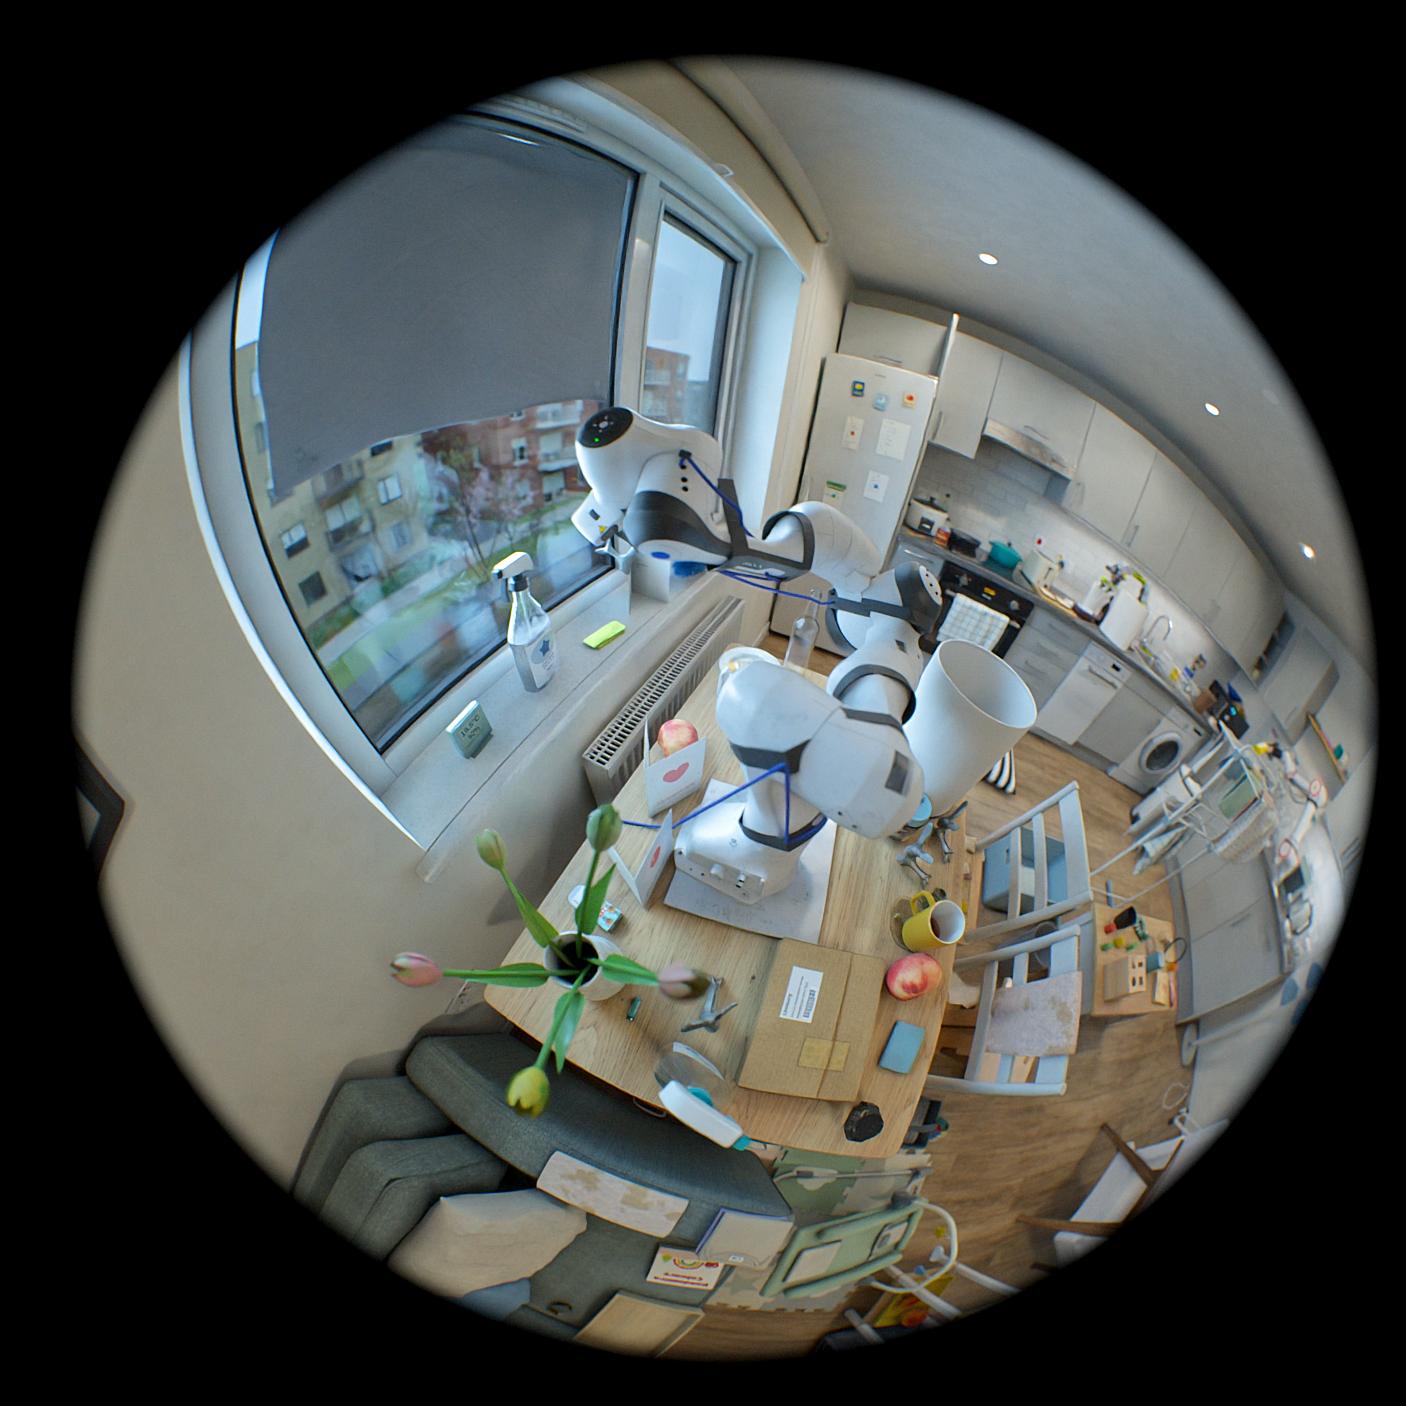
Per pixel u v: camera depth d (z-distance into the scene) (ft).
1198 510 2.304
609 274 1.228
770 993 1.466
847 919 1.881
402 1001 1.220
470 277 0.625
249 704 0.478
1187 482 2.199
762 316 2.748
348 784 0.932
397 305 0.470
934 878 2.079
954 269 1.955
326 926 0.790
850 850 2.203
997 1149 1.415
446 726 1.954
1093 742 5.988
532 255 0.751
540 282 0.947
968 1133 1.763
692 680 3.577
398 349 0.654
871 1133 0.859
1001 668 2.143
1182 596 3.501
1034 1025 1.192
